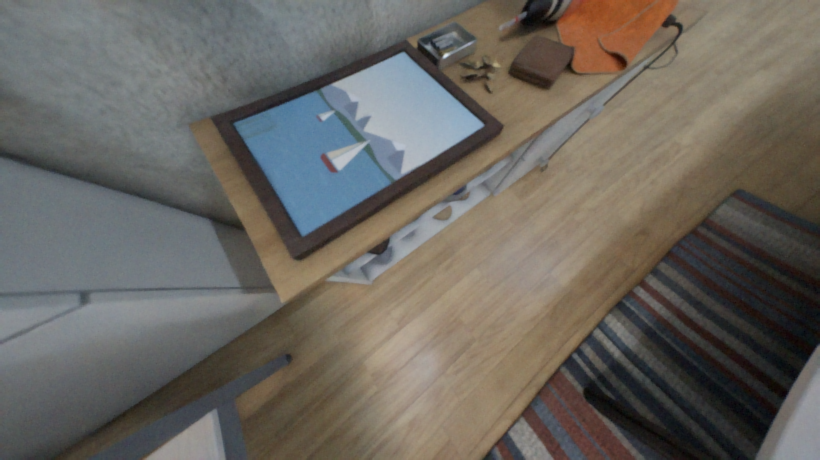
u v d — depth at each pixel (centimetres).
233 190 27.5
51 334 24.1
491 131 30.0
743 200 80.3
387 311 64.2
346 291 66.2
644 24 39.1
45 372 28.0
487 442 53.6
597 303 66.5
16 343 23.0
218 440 36.5
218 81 30.8
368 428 54.1
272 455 52.4
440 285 67.5
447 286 67.4
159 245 32.6
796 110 96.9
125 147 31.2
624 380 58.8
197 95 30.7
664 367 60.4
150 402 56.3
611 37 40.4
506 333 62.6
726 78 105.1
